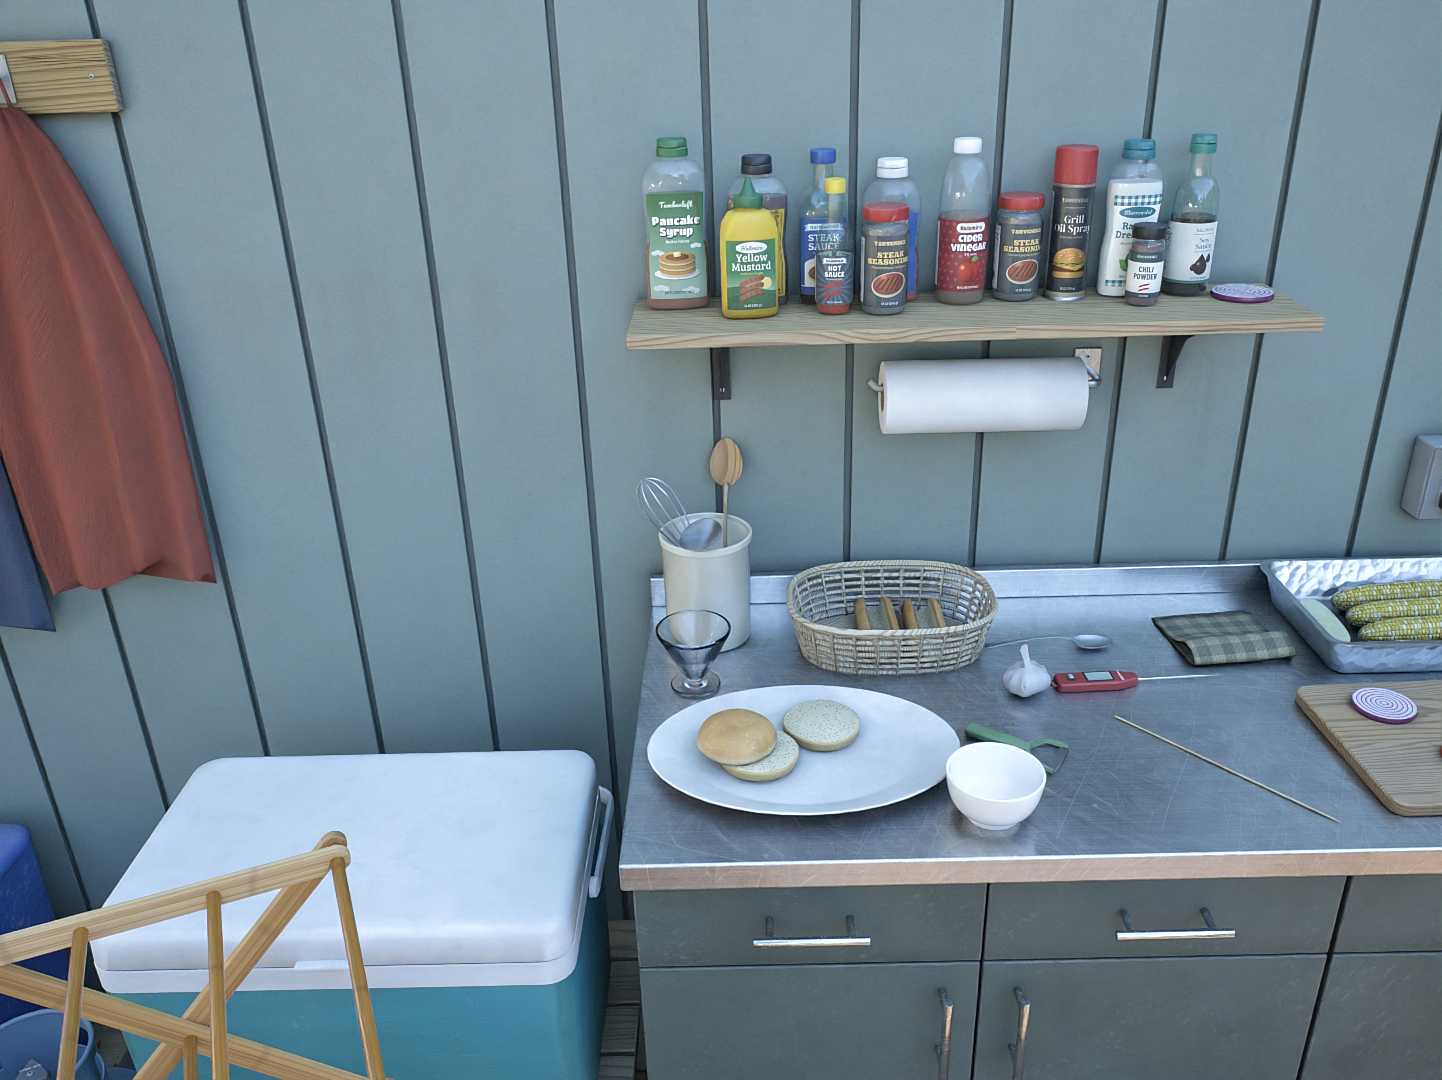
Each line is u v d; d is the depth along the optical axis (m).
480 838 1.545
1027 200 1.556
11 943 1.038
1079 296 1.616
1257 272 1.679
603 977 1.756
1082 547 1.866
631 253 1.667
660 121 1.591
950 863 1.325
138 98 1.579
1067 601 1.862
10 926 1.940
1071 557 1.873
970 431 1.676
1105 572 1.858
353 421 1.775
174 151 1.608
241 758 1.724
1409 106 1.583
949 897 1.391
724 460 1.788
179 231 1.654
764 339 1.517
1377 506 1.835
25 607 1.850
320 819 1.590
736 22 1.539
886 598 1.799
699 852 1.345
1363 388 1.753
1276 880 1.380
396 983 1.425
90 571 1.800
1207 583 1.866
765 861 1.328
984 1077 1.520
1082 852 1.327
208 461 1.803
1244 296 1.579
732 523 1.774
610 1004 1.805
